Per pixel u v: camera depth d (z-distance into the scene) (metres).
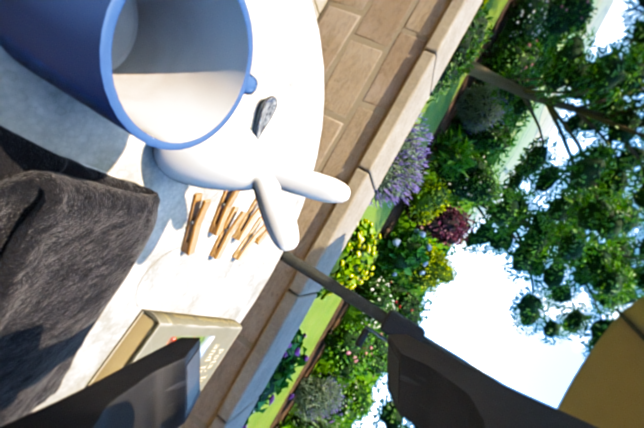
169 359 0.123
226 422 1.377
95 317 0.264
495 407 0.095
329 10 1.630
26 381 0.232
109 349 0.344
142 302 0.355
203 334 0.456
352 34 1.581
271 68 0.355
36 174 0.171
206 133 0.179
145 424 0.110
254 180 0.252
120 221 0.230
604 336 1.570
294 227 0.233
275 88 0.379
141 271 0.330
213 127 0.183
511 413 0.093
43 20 0.125
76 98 0.149
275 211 0.236
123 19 0.199
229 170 0.250
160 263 0.350
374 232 2.124
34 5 0.125
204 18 0.179
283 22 0.336
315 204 1.467
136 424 0.106
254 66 0.330
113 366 0.345
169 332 0.376
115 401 0.097
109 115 0.137
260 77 0.346
